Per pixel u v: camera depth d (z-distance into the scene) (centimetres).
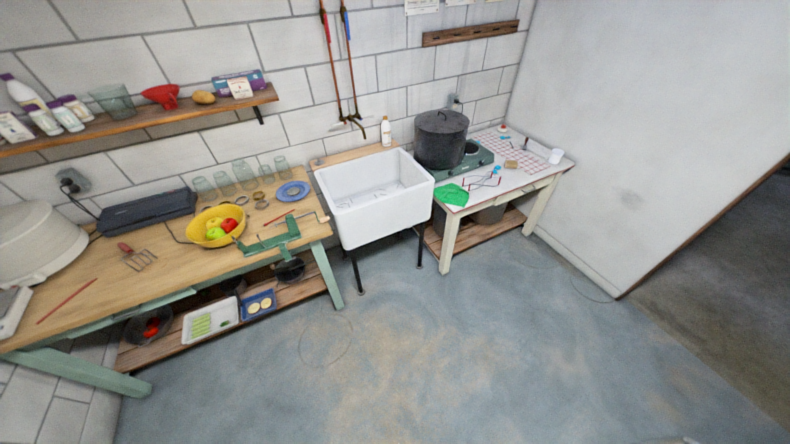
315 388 154.0
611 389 147.7
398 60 152.6
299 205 138.4
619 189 160.6
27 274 104.4
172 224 131.7
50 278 110.5
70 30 93.7
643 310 179.5
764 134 104.7
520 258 214.8
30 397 111.7
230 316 162.6
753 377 148.5
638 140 143.6
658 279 196.0
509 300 188.9
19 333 93.4
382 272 210.3
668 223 143.9
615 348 163.0
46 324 95.5
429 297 193.1
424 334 174.1
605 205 171.4
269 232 125.0
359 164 170.3
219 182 151.7
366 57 144.0
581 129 168.9
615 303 184.0
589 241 190.2
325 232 124.5
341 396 150.7
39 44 92.4
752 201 251.9
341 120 152.1
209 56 115.0
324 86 143.9
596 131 161.3
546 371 155.6
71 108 99.1
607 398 144.8
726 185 119.1
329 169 162.8
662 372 152.5
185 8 102.8
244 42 117.2
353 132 169.1
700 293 186.6
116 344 162.4
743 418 135.7
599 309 181.4
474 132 214.1
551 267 207.4
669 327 170.7
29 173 112.7
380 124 174.6
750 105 105.4
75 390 130.0
